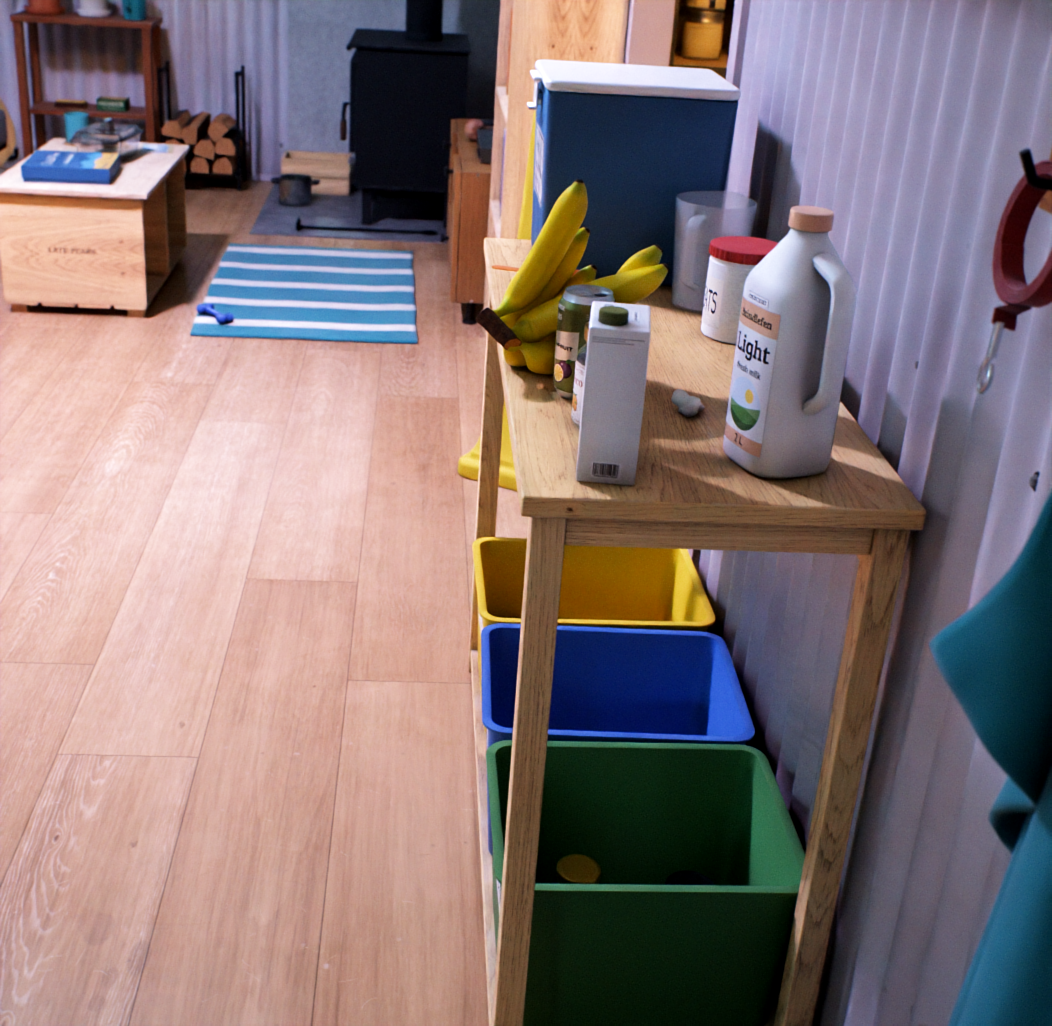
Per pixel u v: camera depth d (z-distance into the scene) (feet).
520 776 4.822
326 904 6.445
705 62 12.232
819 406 4.422
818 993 5.628
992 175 4.092
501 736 6.208
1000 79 4.157
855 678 4.722
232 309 14.867
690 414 5.053
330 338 14.128
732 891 5.269
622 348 4.274
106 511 10.155
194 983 5.942
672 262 6.683
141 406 12.135
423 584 9.409
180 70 20.449
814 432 4.543
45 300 14.290
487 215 14.370
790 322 4.352
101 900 6.378
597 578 8.077
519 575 8.035
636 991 5.518
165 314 14.623
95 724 7.664
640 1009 5.566
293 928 6.286
